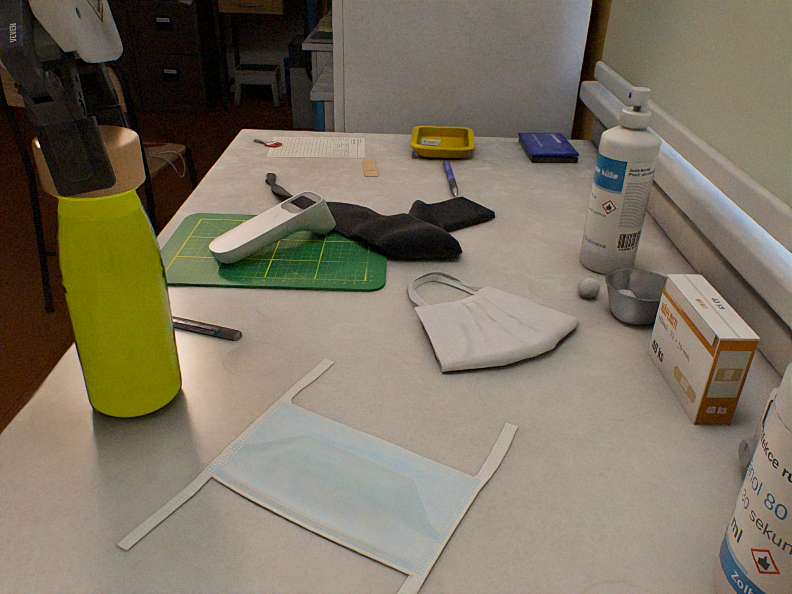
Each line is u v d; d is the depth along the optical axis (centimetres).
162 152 229.4
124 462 45.4
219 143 392.4
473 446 47.7
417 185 93.2
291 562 38.8
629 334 61.1
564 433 49.1
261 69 457.8
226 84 458.6
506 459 46.6
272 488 43.5
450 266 72.0
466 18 110.2
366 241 76.0
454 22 110.6
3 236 275.8
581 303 65.8
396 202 87.5
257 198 87.3
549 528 41.5
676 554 40.1
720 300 51.4
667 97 80.5
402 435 48.5
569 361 57.1
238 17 477.3
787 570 32.7
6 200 308.6
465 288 67.4
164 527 40.8
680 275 54.8
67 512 41.6
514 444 48.0
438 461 46.3
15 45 33.1
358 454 46.5
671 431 49.7
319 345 58.2
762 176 58.9
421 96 116.4
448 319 59.7
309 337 59.2
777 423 32.0
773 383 55.3
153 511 41.8
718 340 46.9
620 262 70.1
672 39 79.7
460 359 54.9
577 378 55.1
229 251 68.1
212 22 450.0
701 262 70.9
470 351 55.7
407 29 111.2
